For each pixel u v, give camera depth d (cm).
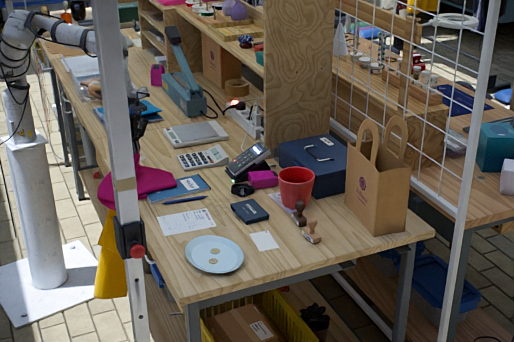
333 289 284.8
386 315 247.1
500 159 215.0
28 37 204.5
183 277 168.0
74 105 269.9
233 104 258.5
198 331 172.2
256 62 222.4
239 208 194.7
